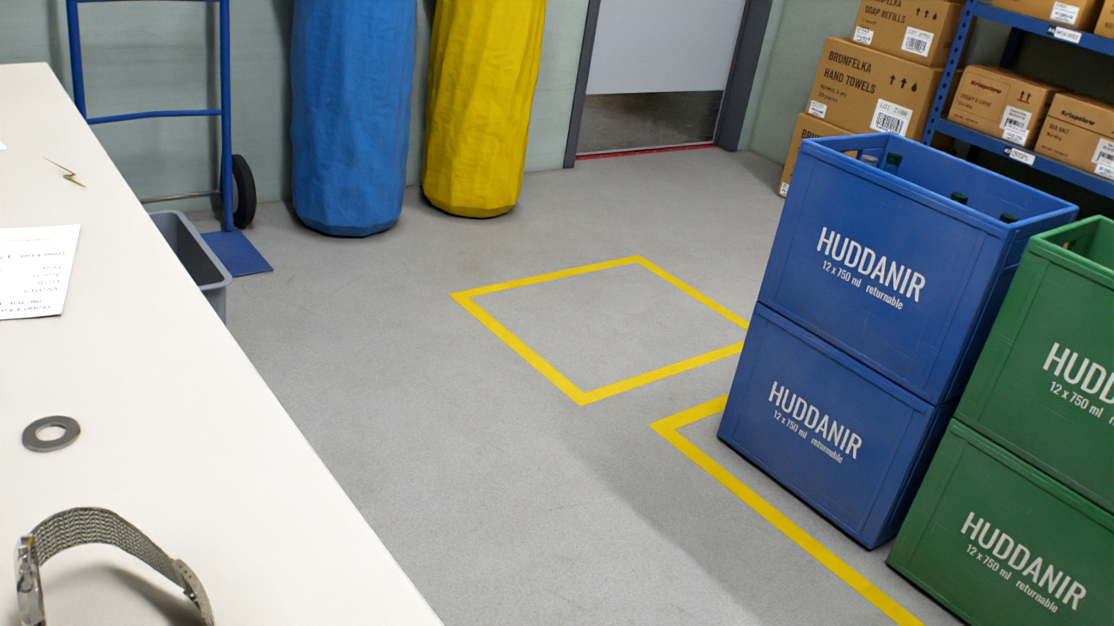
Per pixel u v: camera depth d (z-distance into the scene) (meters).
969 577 1.338
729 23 3.507
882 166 1.636
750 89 3.641
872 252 1.373
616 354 1.996
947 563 1.367
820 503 1.560
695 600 1.335
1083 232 1.296
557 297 2.211
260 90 2.301
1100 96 2.630
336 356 1.801
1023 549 1.254
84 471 0.331
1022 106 2.460
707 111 3.680
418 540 1.359
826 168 1.411
